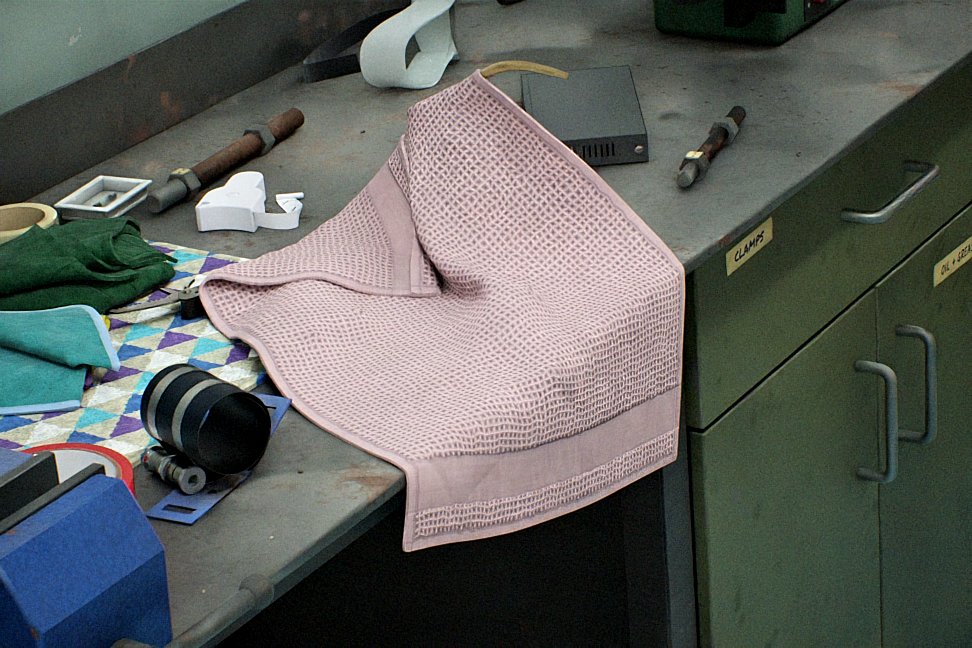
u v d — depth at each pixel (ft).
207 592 5.553
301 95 8.589
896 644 9.001
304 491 5.952
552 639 8.090
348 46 8.963
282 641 8.800
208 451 6.084
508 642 8.203
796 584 8.195
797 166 7.615
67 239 7.024
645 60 8.637
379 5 9.263
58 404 6.421
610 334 6.680
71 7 8.062
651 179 7.613
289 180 7.852
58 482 5.024
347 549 8.446
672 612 7.581
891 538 8.801
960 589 9.443
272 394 6.450
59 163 7.968
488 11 9.292
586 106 7.978
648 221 7.311
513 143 6.977
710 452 7.522
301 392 6.400
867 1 9.039
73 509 4.780
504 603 8.145
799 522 8.136
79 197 7.749
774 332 7.752
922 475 8.945
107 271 6.999
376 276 6.975
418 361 6.525
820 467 8.203
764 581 7.987
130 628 4.852
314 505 5.884
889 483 8.706
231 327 6.789
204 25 8.450
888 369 8.248
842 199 8.007
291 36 8.855
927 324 8.757
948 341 8.943
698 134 7.935
